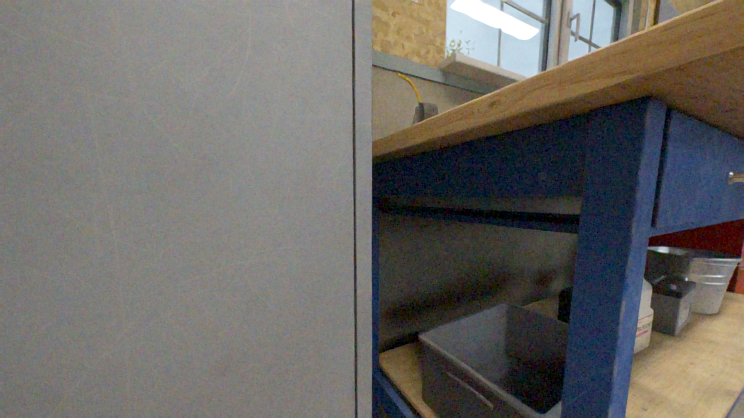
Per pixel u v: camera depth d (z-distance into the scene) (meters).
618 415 0.271
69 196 0.200
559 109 0.261
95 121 0.203
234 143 0.248
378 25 0.782
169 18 0.216
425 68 0.869
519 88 0.277
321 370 0.317
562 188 0.296
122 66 0.206
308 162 0.283
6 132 0.183
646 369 0.766
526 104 0.271
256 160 0.259
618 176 0.244
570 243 1.456
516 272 1.247
